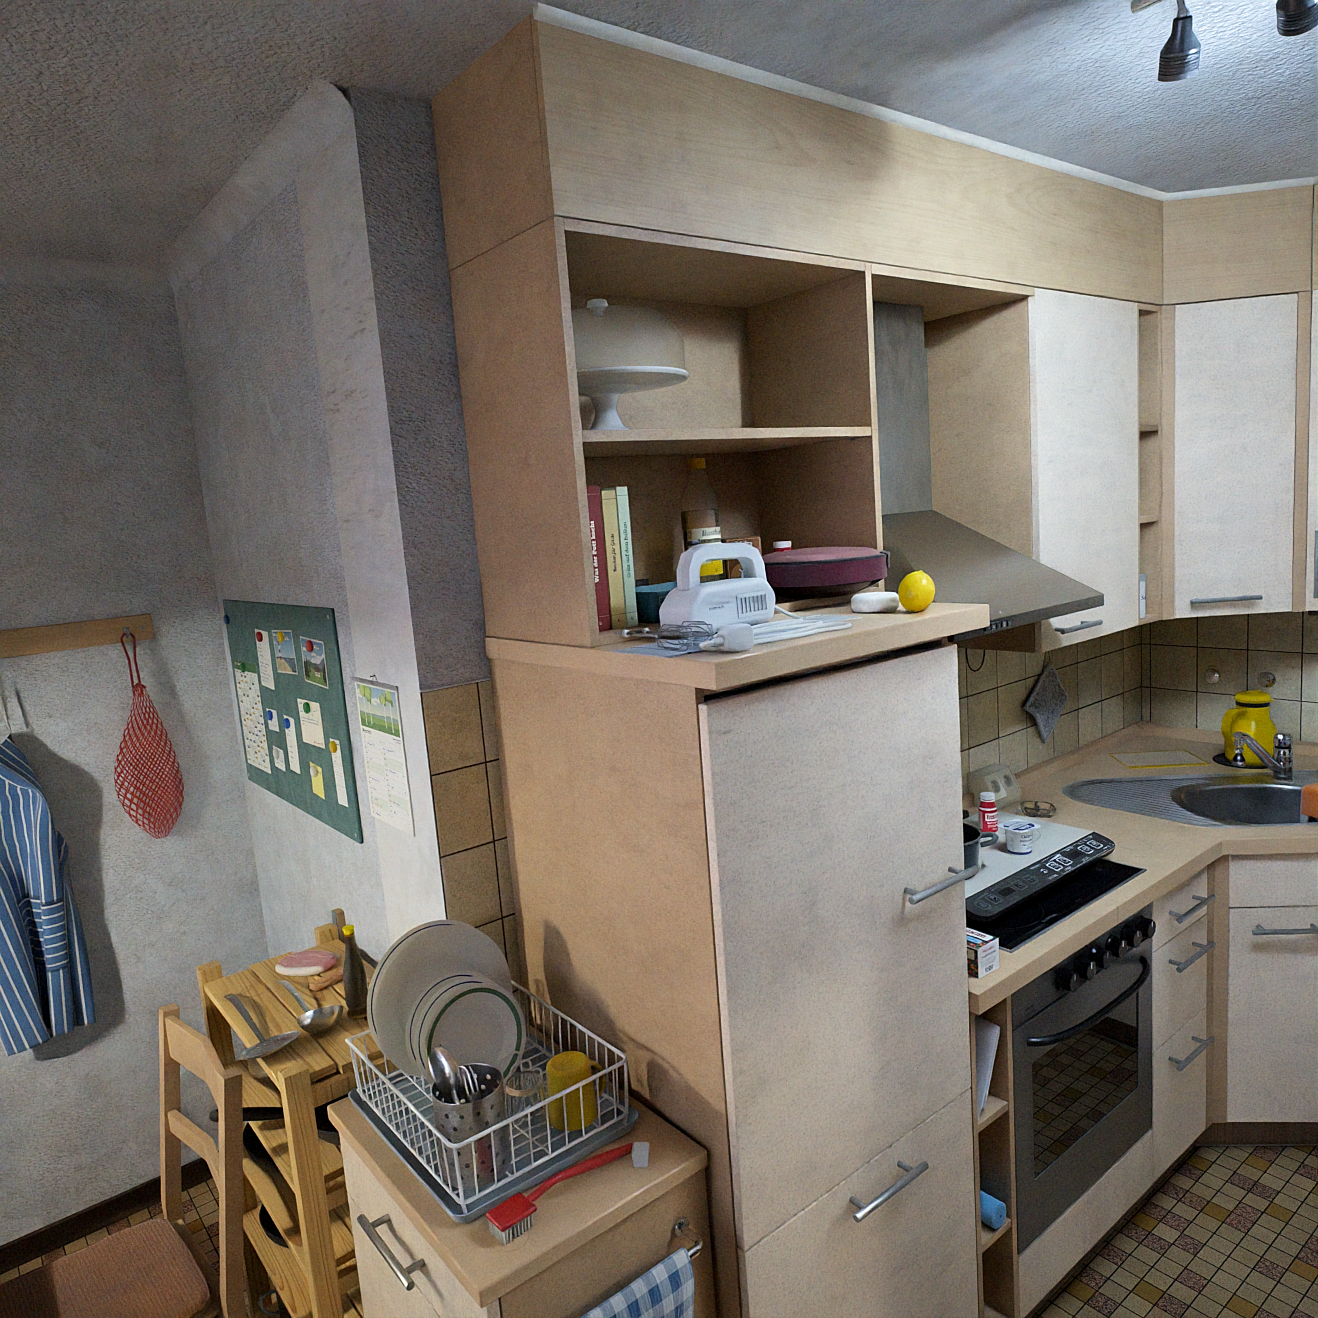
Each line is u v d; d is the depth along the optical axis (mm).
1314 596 2681
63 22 1352
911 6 1494
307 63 1523
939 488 2551
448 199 1687
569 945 1750
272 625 2360
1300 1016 2504
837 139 1820
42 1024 2464
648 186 1557
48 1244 2584
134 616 2613
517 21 1446
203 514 2716
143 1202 2724
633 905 1566
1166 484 2733
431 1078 1563
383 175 1653
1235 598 2719
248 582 2495
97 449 2545
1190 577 2763
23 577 2462
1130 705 3452
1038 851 2291
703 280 1864
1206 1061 2523
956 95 1846
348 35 1448
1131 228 2527
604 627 1605
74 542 2527
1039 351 2297
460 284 1698
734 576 2009
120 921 2654
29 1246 2557
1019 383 2332
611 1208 1378
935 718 1683
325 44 1469
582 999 1743
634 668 1457
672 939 1494
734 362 2147
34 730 2499
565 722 1645
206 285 2393
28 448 2451
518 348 1583
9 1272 2528
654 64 1548
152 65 1491
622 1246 1404
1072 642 2483
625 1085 1543
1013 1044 1918
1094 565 2526
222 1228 1777
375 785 1992
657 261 1695
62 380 2486
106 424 2554
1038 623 2390
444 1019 1595
